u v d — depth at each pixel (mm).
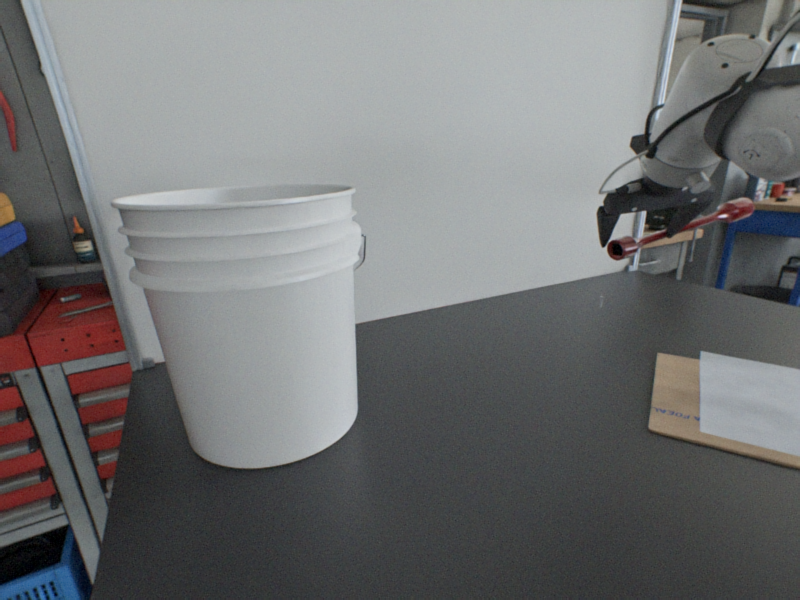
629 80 1267
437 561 462
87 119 772
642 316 1097
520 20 1066
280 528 510
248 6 823
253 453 597
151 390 827
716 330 1001
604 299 1227
